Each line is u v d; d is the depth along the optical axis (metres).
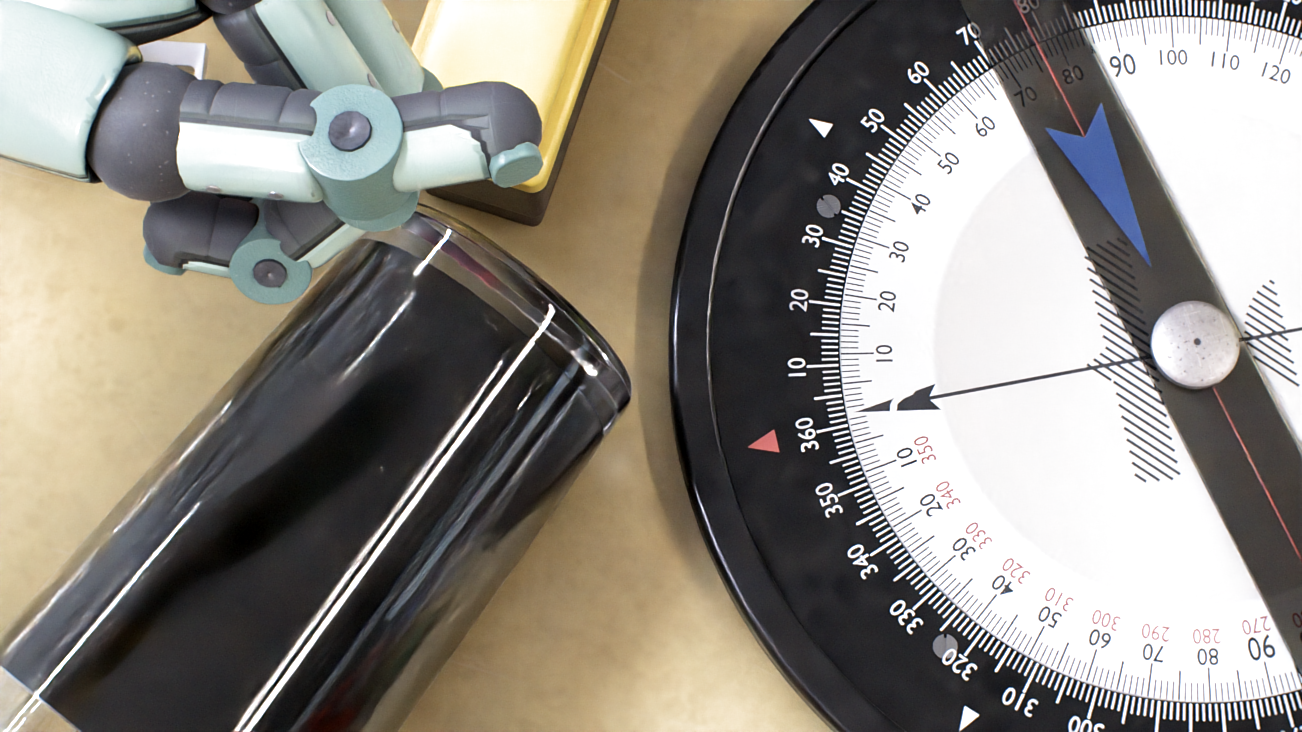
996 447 0.530
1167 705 0.519
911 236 0.540
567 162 0.549
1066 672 0.520
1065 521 0.527
